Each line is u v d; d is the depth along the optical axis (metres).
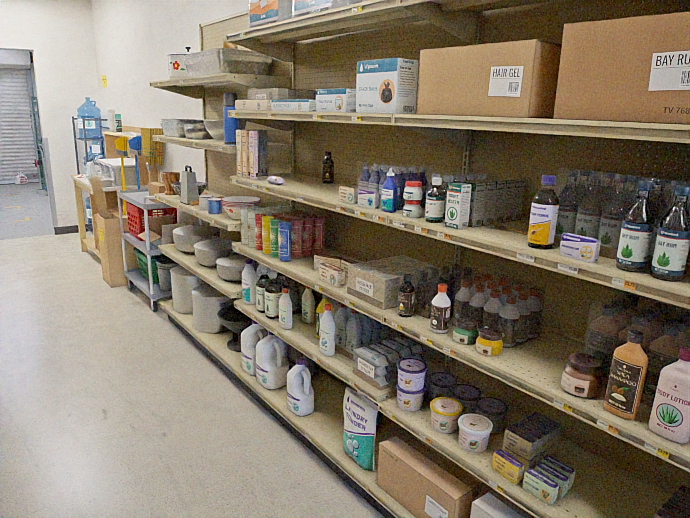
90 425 2.597
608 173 1.253
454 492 1.715
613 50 1.118
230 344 3.216
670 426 1.133
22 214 7.638
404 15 1.802
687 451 1.103
